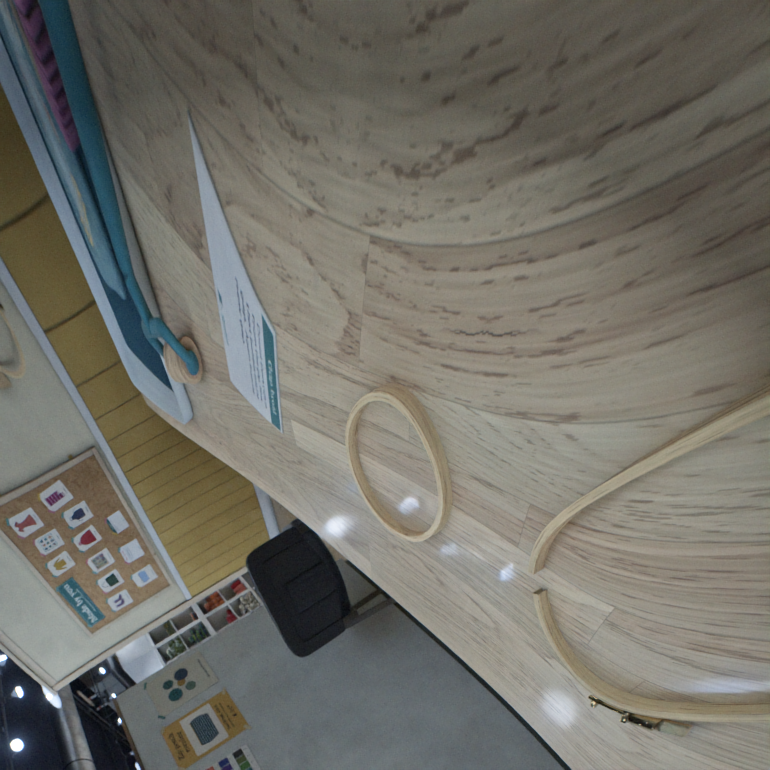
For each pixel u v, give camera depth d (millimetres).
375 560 542
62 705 6198
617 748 326
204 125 456
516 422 258
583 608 283
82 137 591
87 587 2976
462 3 267
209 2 417
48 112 773
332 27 324
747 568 225
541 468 256
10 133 1910
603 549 251
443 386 288
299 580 1630
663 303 217
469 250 264
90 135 589
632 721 286
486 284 258
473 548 359
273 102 373
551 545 277
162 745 2152
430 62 278
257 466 704
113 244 611
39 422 2148
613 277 225
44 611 2934
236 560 3486
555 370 240
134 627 3472
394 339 309
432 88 277
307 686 2110
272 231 399
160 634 5683
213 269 505
